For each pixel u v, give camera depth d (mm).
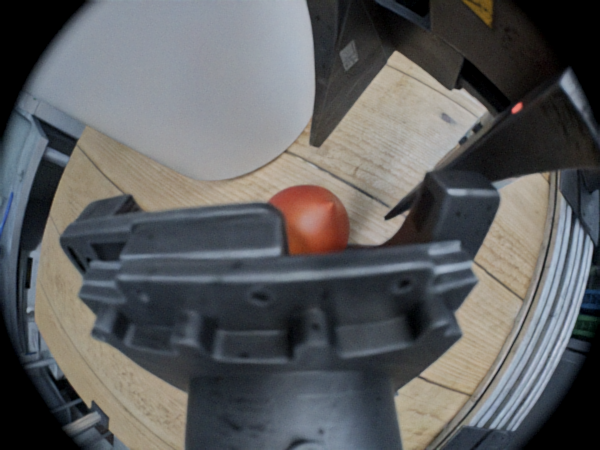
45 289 333
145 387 280
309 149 299
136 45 70
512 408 179
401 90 298
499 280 251
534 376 181
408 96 296
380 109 297
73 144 812
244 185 301
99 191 333
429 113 290
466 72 82
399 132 291
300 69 183
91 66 64
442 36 57
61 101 76
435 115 289
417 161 283
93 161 346
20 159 335
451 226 50
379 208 281
